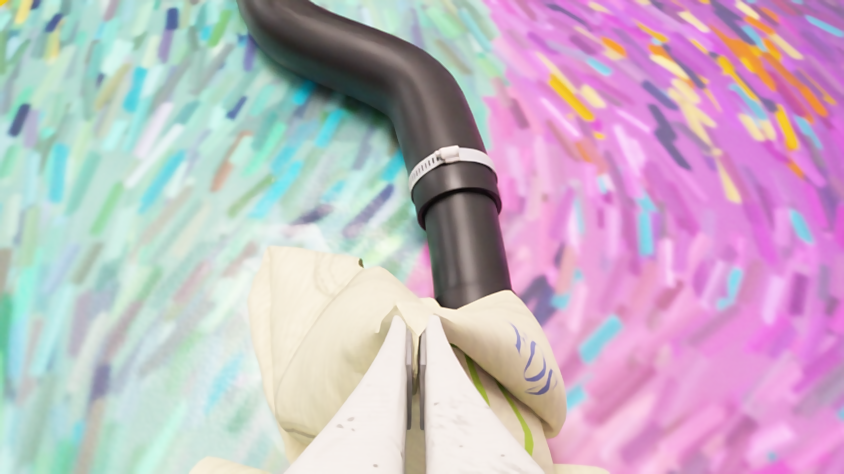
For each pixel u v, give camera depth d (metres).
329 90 0.391
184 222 0.331
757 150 0.381
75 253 0.317
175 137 0.364
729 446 0.278
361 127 0.375
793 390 0.294
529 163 0.365
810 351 0.306
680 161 0.372
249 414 0.275
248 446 0.268
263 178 0.350
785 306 0.320
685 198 0.357
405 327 0.142
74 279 0.308
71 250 0.318
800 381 0.297
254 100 0.383
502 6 0.448
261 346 0.282
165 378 0.283
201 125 0.370
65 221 0.327
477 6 0.446
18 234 0.321
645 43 0.433
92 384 0.279
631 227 0.343
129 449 0.264
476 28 0.432
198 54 0.404
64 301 0.301
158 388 0.280
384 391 0.115
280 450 0.267
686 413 0.285
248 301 0.299
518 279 0.321
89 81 0.386
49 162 0.349
